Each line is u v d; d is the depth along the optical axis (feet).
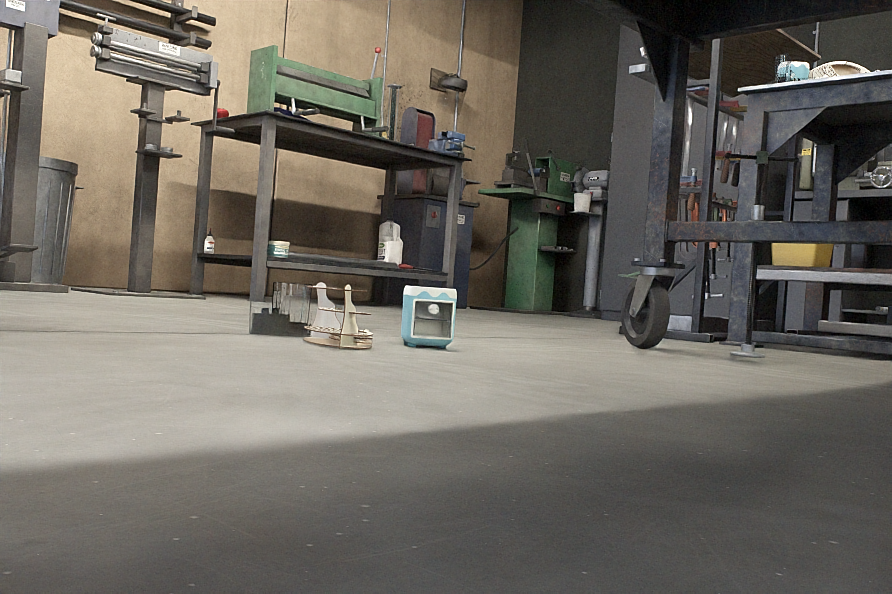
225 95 16.091
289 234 17.313
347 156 16.785
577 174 19.243
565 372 4.720
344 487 1.718
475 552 1.354
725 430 2.917
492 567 1.286
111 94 14.524
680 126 7.530
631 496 1.823
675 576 1.306
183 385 3.058
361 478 1.808
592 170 20.385
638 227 17.205
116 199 14.688
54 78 13.837
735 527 1.627
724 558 1.419
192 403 2.660
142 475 1.696
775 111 9.751
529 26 21.965
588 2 6.749
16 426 2.096
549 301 19.721
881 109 10.283
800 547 1.520
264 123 13.229
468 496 1.718
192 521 1.410
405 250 18.143
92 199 14.390
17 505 1.429
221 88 16.022
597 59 20.437
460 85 19.443
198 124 14.508
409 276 15.521
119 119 14.648
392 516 1.529
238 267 16.500
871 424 3.380
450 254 16.265
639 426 2.864
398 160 17.001
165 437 2.094
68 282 14.179
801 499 1.915
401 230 18.261
